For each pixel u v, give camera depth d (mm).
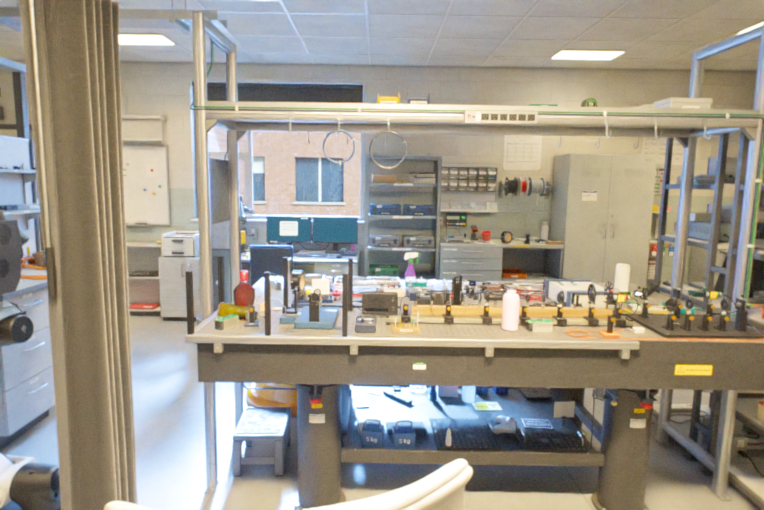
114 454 1846
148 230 5701
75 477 1772
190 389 3646
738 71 5460
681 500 2441
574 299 2369
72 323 1712
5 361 2720
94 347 1727
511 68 5461
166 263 5265
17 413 2818
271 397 3336
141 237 5712
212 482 2475
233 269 2842
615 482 2295
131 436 1967
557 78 5474
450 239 5270
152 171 5591
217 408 3349
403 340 2007
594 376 2059
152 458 2738
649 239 5216
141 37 4510
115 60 1823
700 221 2977
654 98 5499
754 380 2060
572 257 5246
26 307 2877
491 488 2514
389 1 3545
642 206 5174
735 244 2498
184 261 5262
